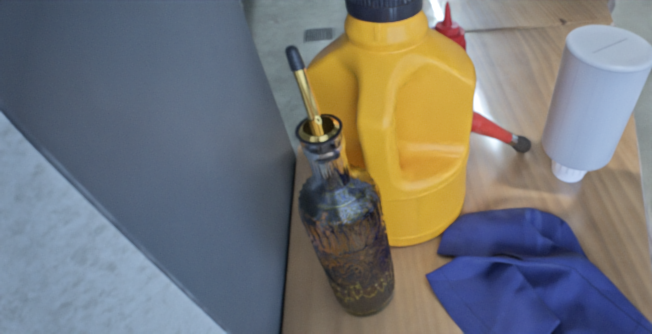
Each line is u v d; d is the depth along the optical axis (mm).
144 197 216
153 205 224
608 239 494
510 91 715
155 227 222
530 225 469
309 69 380
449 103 392
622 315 415
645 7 3210
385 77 335
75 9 182
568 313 416
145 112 228
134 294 207
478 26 891
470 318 415
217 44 350
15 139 143
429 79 370
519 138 572
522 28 891
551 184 558
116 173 196
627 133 642
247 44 436
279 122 529
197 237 268
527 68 772
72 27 179
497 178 563
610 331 403
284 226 484
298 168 564
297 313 415
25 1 153
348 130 427
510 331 399
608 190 553
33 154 150
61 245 167
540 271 448
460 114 403
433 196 424
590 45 430
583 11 967
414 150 429
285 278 457
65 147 166
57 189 161
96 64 192
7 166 142
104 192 186
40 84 157
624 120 457
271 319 390
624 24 2973
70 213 168
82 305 180
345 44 352
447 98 388
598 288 430
